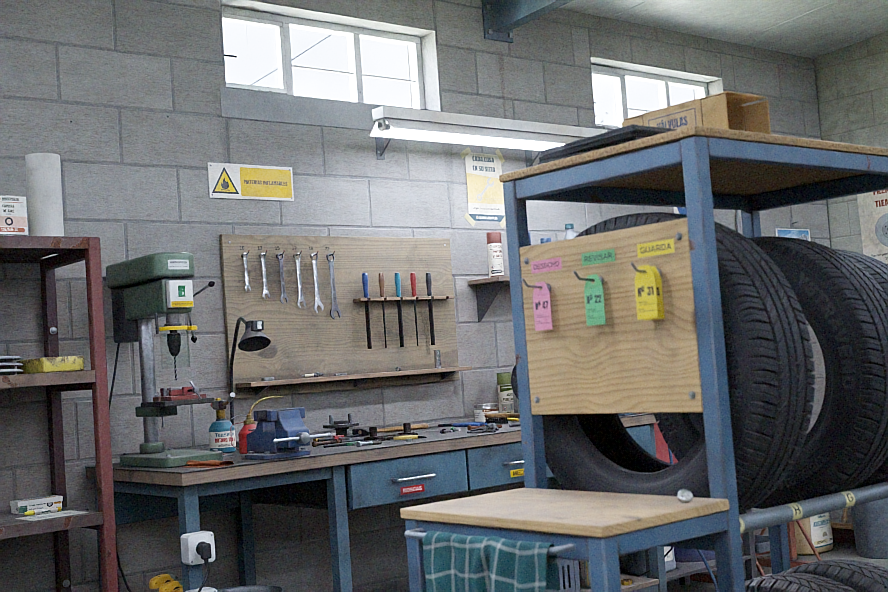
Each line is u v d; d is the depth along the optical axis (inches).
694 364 79.45
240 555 161.72
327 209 178.52
